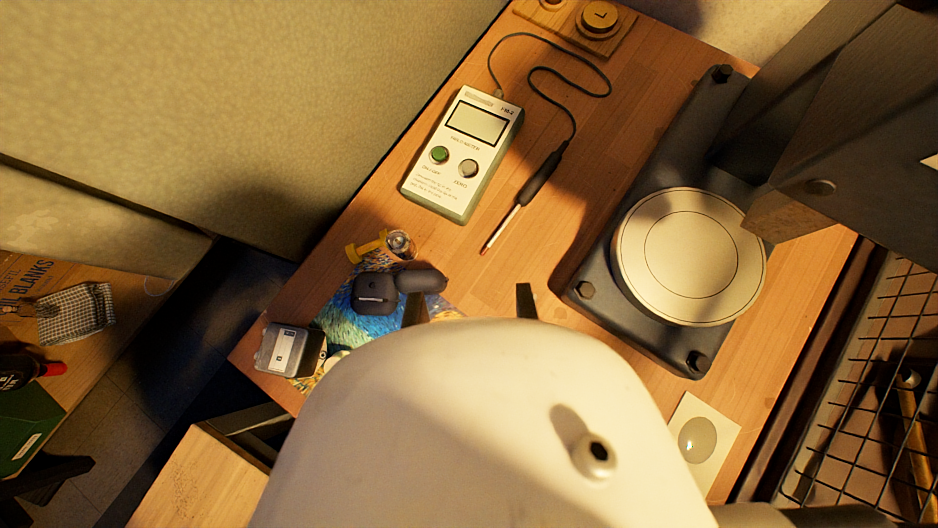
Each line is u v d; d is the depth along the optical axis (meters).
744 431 0.333
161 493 0.385
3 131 0.174
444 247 0.393
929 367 0.326
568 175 0.404
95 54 0.186
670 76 0.426
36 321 1.050
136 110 0.215
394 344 0.061
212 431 0.405
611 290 0.326
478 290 0.379
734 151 0.315
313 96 0.321
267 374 0.372
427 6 0.380
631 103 0.420
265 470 0.390
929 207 0.116
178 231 0.289
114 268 0.262
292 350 0.339
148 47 0.203
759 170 0.318
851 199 0.130
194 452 0.392
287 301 0.389
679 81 0.423
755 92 0.311
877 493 0.331
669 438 0.054
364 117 0.395
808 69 0.223
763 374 0.343
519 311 0.087
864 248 0.384
